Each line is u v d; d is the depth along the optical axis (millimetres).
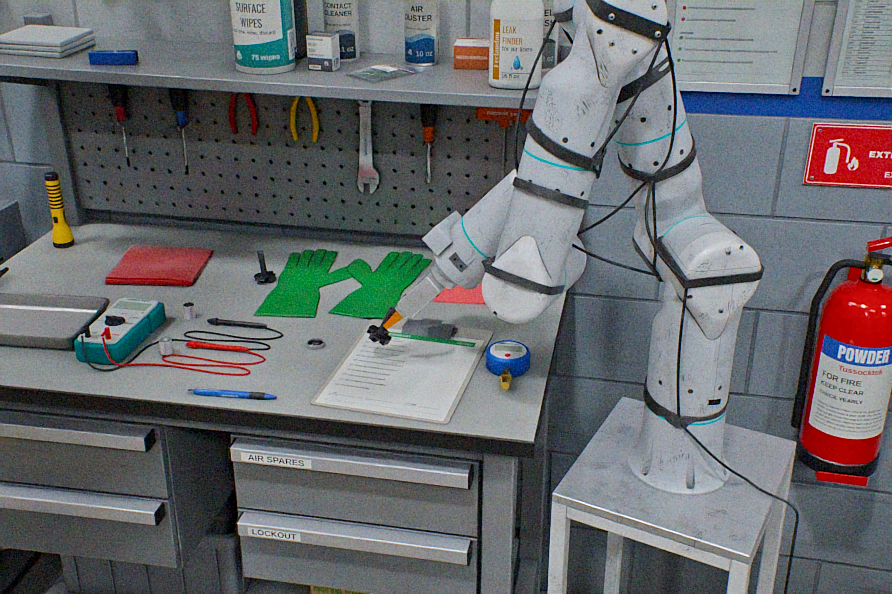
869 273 1938
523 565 2404
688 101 1995
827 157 1987
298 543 1793
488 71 1886
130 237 2271
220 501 2039
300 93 1809
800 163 2005
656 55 1326
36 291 2027
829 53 1902
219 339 1843
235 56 1878
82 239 2260
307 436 1693
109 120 2213
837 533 2339
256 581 2285
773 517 1821
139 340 1823
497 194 1560
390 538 1721
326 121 2116
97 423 1762
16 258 2167
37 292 2023
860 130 1955
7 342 1821
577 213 1428
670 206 1518
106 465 1800
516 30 1726
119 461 1791
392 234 2239
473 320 1917
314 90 1801
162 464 1776
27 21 2138
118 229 2312
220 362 1772
